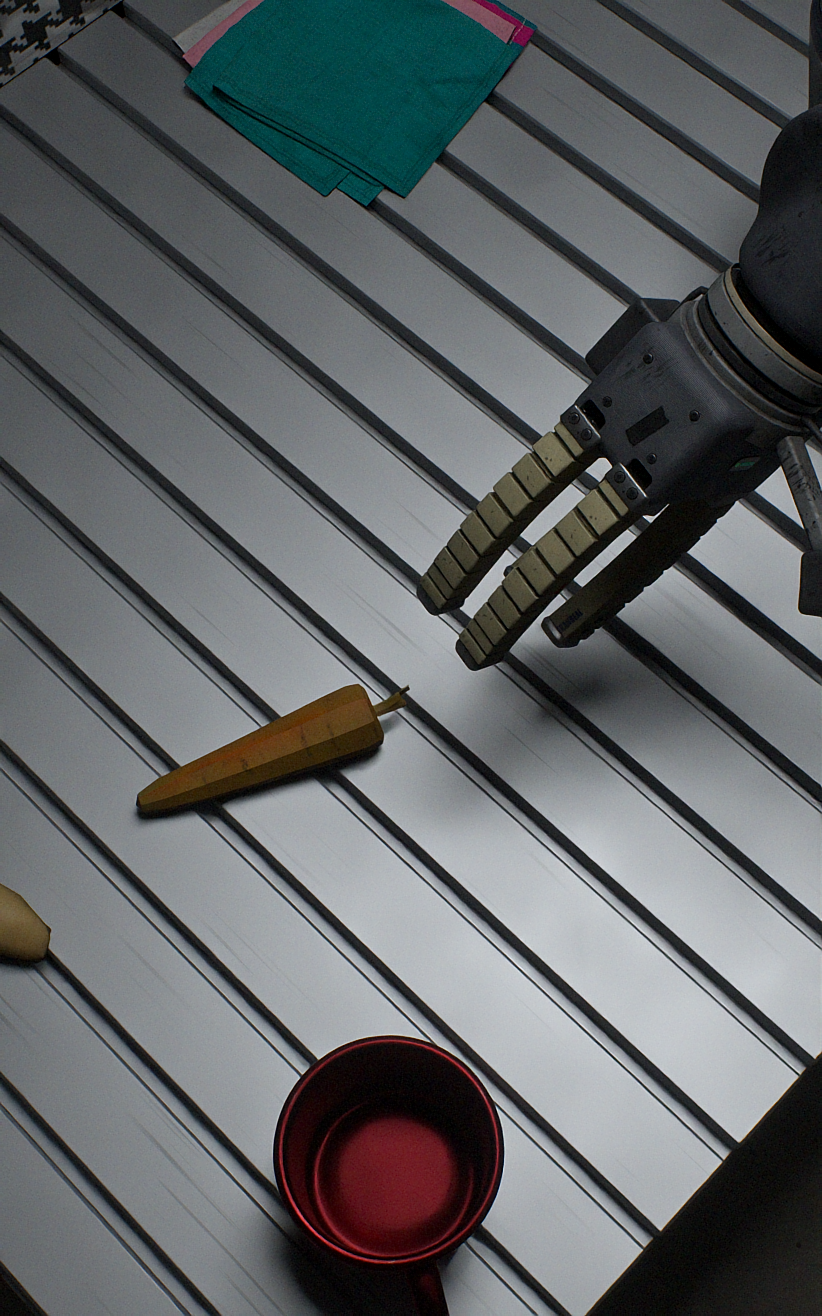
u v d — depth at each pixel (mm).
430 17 971
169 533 859
